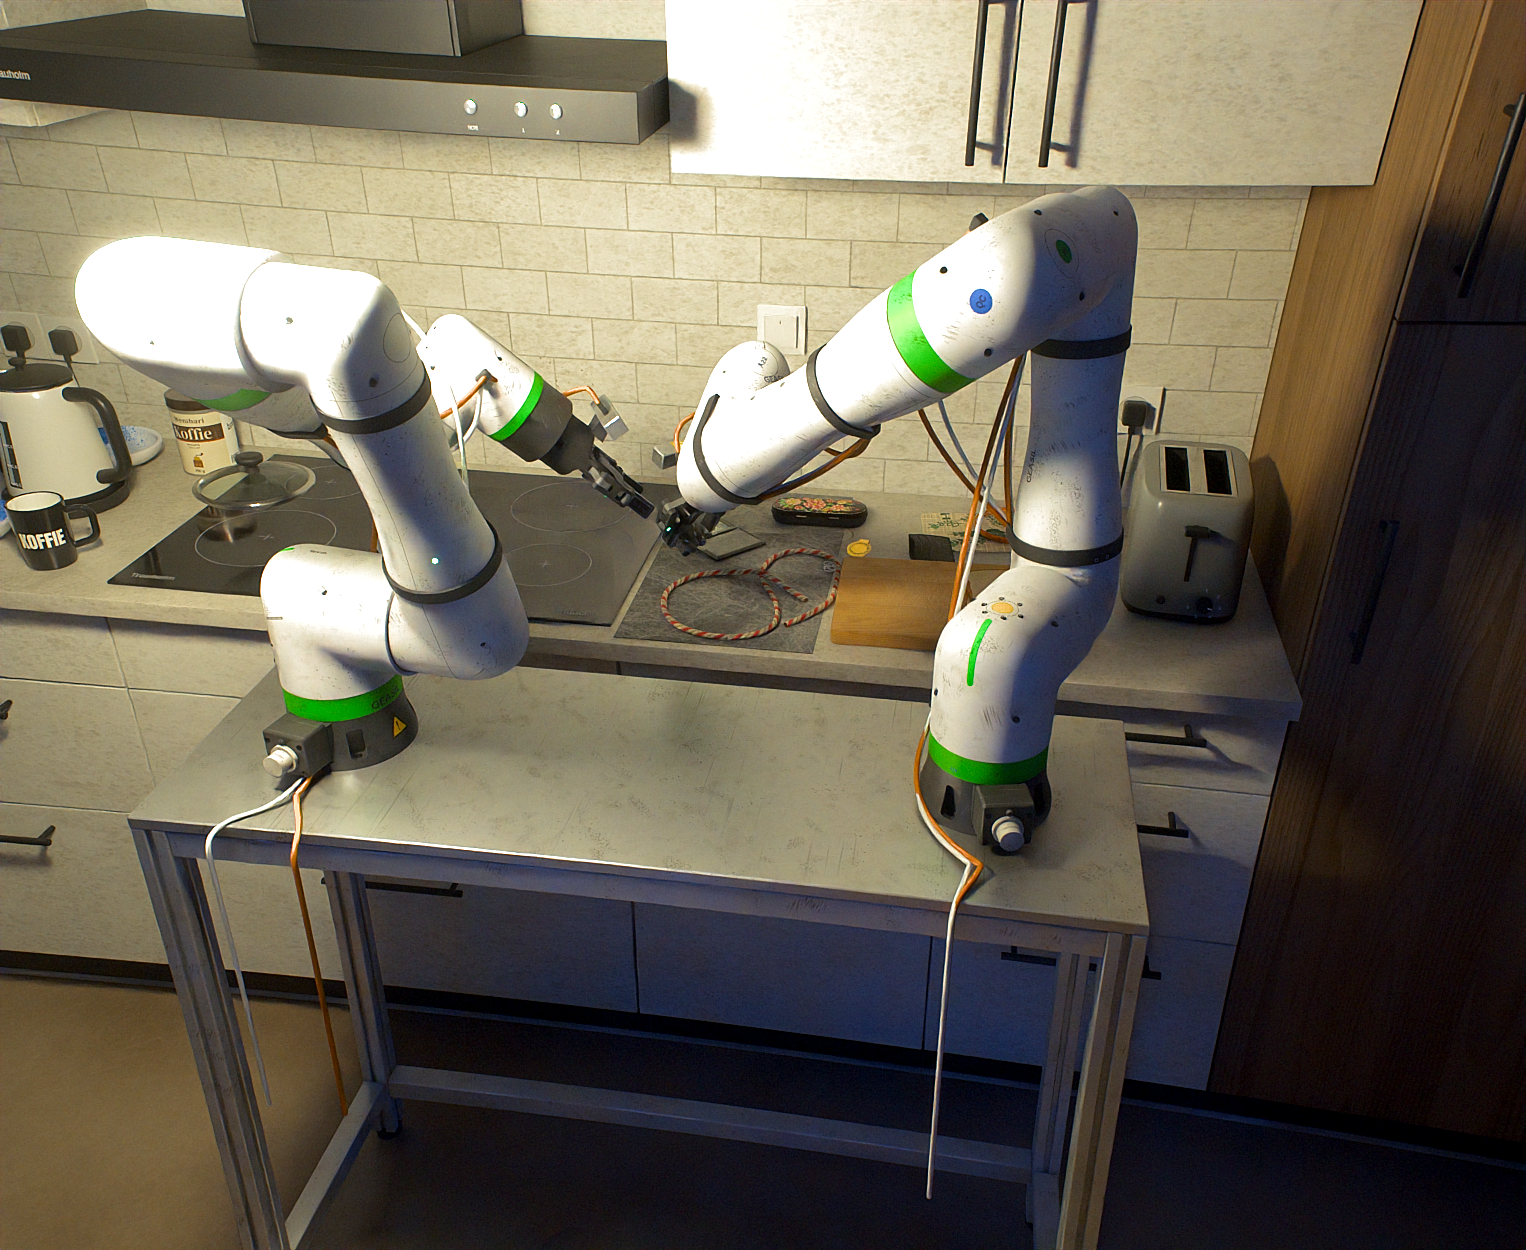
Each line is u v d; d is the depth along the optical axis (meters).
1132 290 1.403
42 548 2.086
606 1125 2.307
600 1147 2.269
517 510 2.308
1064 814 1.526
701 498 1.543
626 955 2.283
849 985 2.234
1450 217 1.513
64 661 2.148
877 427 1.442
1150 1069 2.214
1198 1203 2.192
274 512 2.290
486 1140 2.284
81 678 2.161
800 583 2.086
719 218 2.202
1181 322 2.168
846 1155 2.129
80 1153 2.287
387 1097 2.233
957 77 1.728
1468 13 1.472
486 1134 2.294
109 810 2.297
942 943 2.155
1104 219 1.305
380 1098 2.203
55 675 2.166
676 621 1.962
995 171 1.775
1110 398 1.442
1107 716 1.894
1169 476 2.096
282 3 1.893
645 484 2.409
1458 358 1.583
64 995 2.588
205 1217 2.176
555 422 1.700
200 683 2.129
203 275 1.183
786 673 1.903
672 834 1.491
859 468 2.380
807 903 1.434
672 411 2.384
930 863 1.450
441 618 1.422
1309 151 1.710
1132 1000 1.423
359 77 1.714
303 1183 2.222
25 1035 2.507
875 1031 2.277
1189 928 2.058
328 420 1.236
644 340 2.326
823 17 1.719
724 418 1.495
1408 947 2.008
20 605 2.061
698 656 1.913
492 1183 2.213
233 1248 2.129
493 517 2.282
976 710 1.422
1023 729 1.432
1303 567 1.858
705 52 1.762
